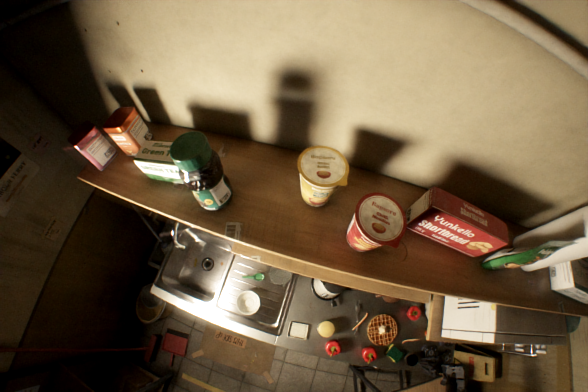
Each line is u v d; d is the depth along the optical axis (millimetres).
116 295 1267
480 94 235
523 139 256
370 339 929
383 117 348
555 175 272
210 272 1213
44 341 645
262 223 412
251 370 1473
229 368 1466
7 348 436
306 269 695
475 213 326
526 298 349
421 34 202
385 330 928
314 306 1014
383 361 886
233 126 483
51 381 636
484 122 270
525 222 432
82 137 358
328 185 336
